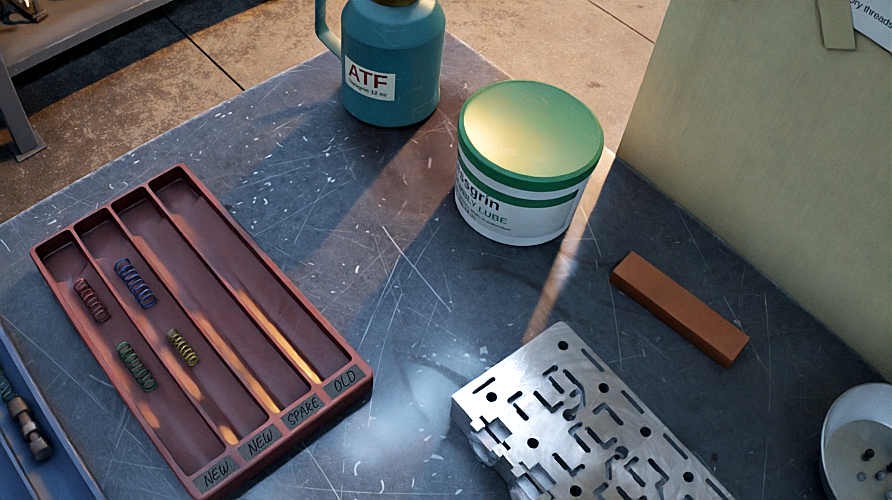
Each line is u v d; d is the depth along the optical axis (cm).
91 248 48.7
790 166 45.9
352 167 55.1
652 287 49.2
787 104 43.7
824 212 45.6
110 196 52.0
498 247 51.7
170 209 51.1
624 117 190.8
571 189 47.6
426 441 43.1
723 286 51.2
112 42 195.4
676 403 45.6
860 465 42.3
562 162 46.8
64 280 47.1
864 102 39.4
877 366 48.2
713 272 51.9
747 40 43.5
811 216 46.6
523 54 202.6
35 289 46.9
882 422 44.2
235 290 47.2
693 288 50.9
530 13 214.4
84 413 42.3
